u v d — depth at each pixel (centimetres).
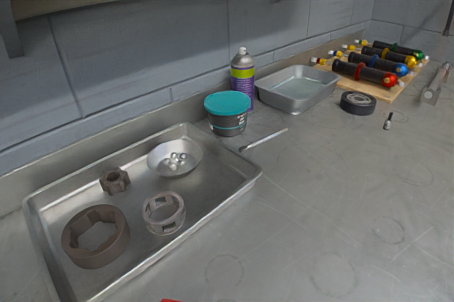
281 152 57.3
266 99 75.1
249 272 34.8
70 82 44.7
